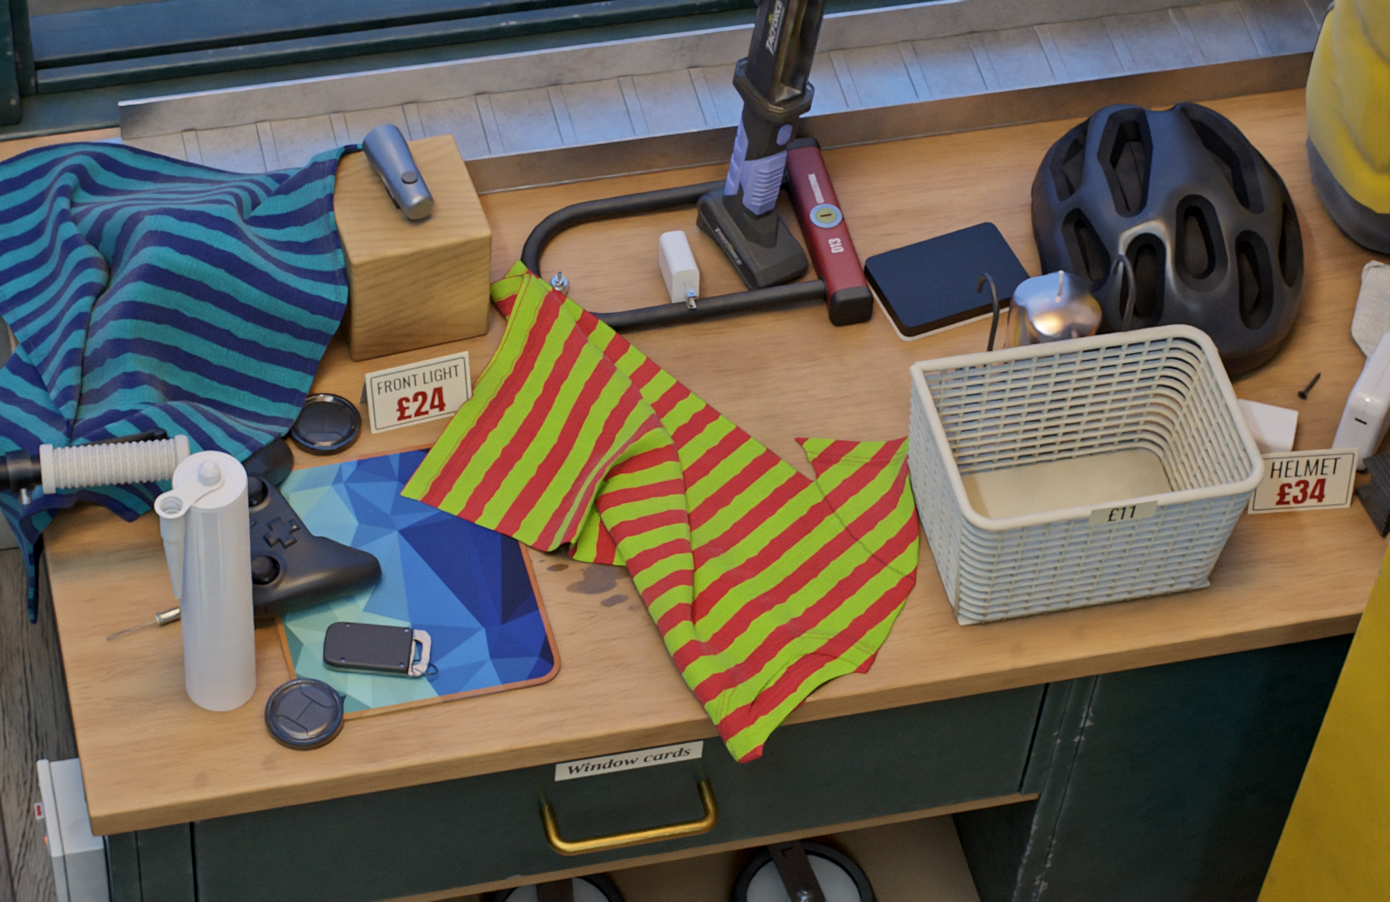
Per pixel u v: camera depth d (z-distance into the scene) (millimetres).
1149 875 2999
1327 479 2762
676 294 2844
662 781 2705
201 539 2437
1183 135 2847
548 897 3009
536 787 2671
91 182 2886
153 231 2717
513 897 3025
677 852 2799
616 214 2907
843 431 2795
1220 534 2661
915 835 3117
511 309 2831
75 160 2880
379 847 2685
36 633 3293
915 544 2726
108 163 2901
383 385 2741
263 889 2693
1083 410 2741
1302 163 3005
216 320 2727
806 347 2845
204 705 2593
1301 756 2903
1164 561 2669
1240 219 2801
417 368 2743
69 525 2690
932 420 2622
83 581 2659
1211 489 2598
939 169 2973
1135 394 2741
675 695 2631
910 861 3100
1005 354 2666
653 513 2706
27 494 2543
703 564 2691
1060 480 2774
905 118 2970
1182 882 3023
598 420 2766
